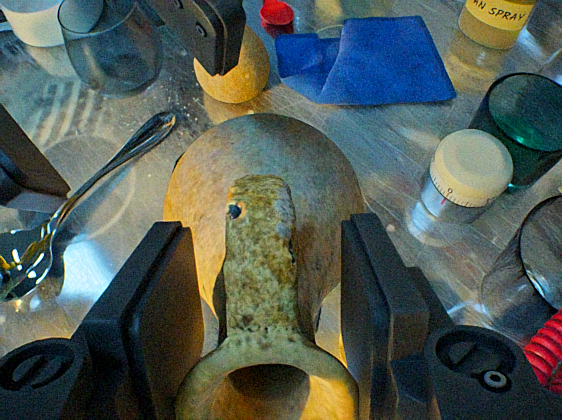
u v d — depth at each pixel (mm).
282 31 470
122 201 385
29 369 52
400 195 382
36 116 428
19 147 87
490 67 444
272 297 69
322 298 114
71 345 56
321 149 137
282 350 69
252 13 484
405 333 57
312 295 103
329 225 121
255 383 93
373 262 69
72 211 382
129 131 417
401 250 360
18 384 50
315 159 132
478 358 52
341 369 72
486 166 321
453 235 365
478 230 366
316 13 482
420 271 82
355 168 394
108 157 405
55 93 441
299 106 425
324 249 115
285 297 69
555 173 388
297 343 70
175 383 76
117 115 426
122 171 398
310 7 486
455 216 355
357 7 485
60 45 471
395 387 55
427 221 371
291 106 426
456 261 355
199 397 72
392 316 56
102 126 421
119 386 56
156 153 406
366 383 66
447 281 348
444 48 456
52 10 432
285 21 464
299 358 70
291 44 449
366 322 64
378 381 62
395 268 67
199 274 116
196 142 145
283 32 470
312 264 108
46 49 470
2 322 340
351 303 81
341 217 128
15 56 467
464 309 338
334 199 128
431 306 71
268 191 76
